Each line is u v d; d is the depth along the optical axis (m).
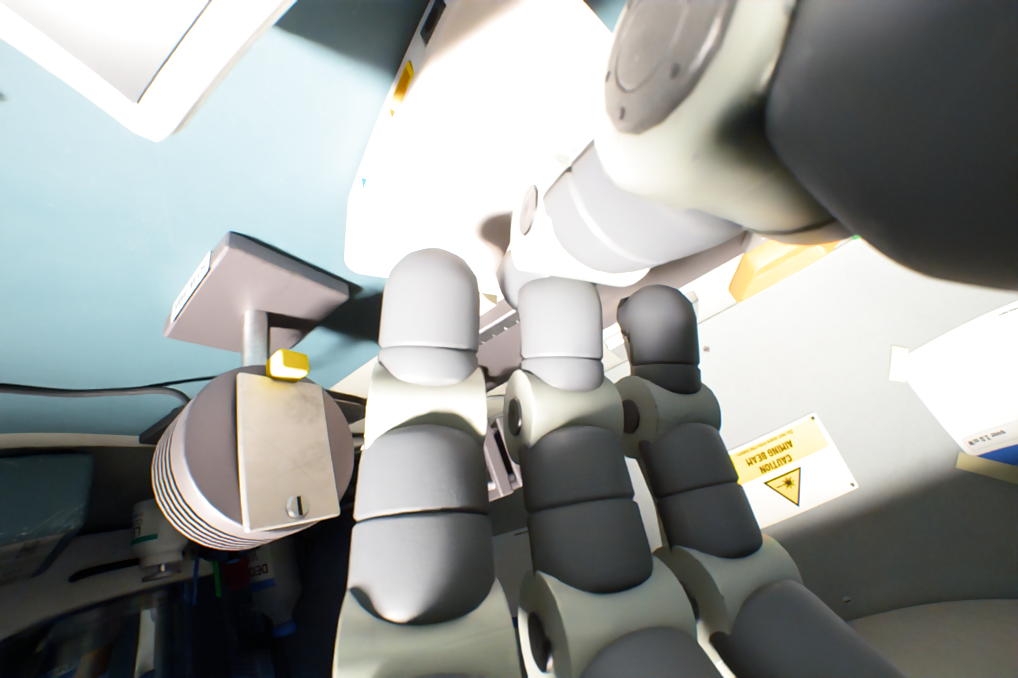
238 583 0.648
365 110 0.092
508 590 0.491
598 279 0.070
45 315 0.099
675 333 0.076
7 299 0.090
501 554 0.510
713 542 0.056
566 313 0.068
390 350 0.059
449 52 0.062
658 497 0.067
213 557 0.344
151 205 0.087
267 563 0.519
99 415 0.161
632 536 0.051
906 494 0.297
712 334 0.444
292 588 0.525
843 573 0.308
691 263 0.238
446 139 0.079
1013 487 0.261
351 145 0.099
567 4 0.059
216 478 0.082
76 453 0.178
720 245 0.228
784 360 0.394
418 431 0.052
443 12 0.059
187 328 0.126
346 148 0.100
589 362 0.067
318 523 0.606
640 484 0.443
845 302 0.371
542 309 0.069
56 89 0.059
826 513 0.333
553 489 0.056
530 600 0.053
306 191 0.107
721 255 0.244
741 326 0.428
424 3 0.073
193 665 1.220
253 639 0.825
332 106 0.087
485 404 0.060
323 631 0.652
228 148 0.085
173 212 0.092
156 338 0.133
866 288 0.361
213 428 0.088
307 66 0.076
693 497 0.061
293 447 0.104
